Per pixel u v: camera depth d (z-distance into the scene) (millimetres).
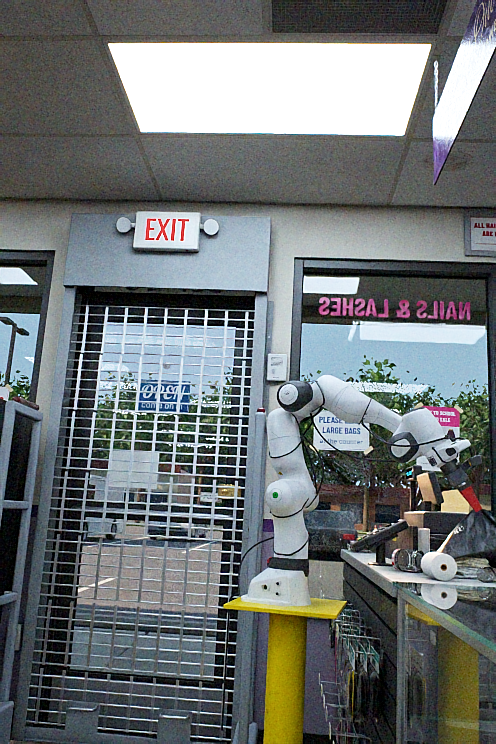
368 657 1838
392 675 1546
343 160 2957
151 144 2921
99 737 2787
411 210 3348
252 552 2472
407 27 2134
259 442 2564
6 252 3477
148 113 2686
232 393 3268
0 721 2589
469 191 3164
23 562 2830
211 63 2360
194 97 2563
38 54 2360
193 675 2830
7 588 3081
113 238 3254
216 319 3249
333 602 2077
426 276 3353
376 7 2056
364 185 3167
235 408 3250
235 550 3097
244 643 2402
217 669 2983
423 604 1188
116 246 3243
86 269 3226
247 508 2951
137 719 2794
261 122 2704
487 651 842
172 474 3067
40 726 2952
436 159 2175
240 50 2284
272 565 2009
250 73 2403
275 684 1915
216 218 3240
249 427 3033
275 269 3326
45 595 2963
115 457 3255
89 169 3166
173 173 3164
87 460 3242
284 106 2587
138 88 2527
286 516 1989
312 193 3278
